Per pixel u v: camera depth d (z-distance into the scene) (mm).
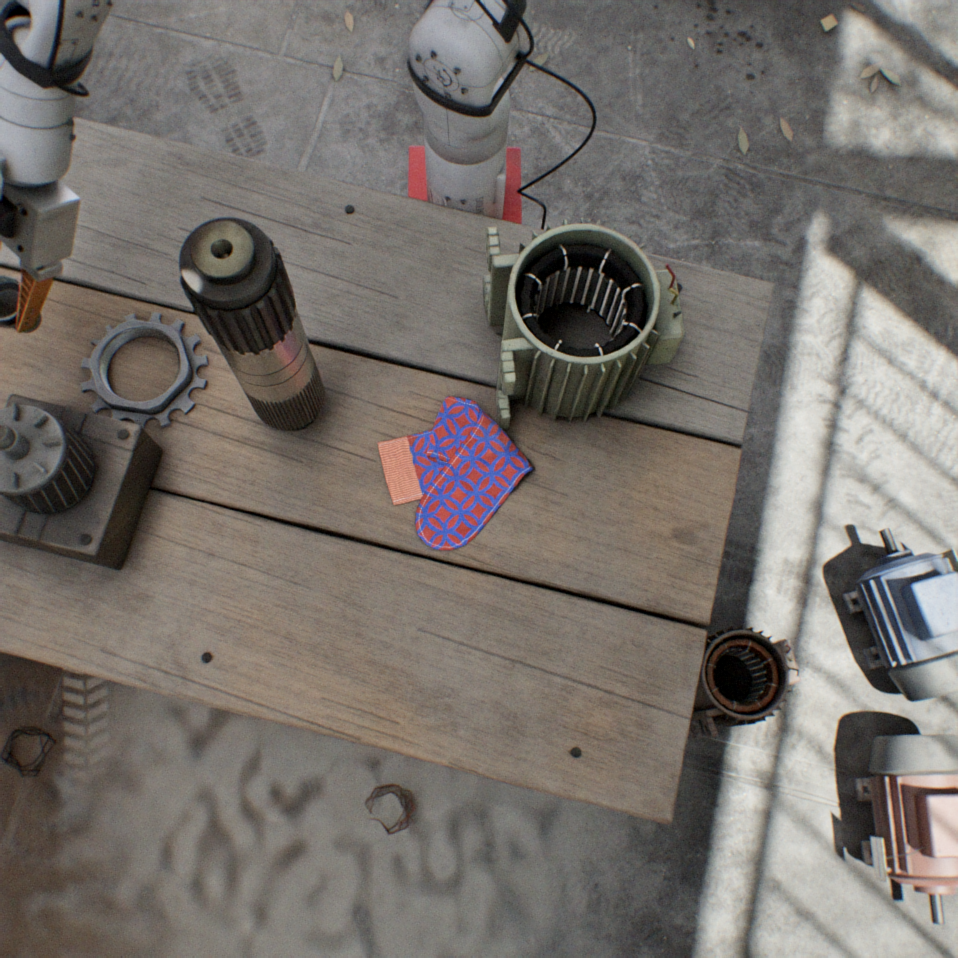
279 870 1684
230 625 1011
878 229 2018
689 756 1751
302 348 890
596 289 1027
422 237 1125
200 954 1649
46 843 1684
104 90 2050
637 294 970
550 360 944
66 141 846
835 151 2061
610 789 981
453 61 954
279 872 1684
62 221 884
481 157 1111
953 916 1695
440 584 1027
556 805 1723
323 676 1000
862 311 1972
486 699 999
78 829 1691
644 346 943
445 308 1104
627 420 1090
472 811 1717
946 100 2099
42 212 857
